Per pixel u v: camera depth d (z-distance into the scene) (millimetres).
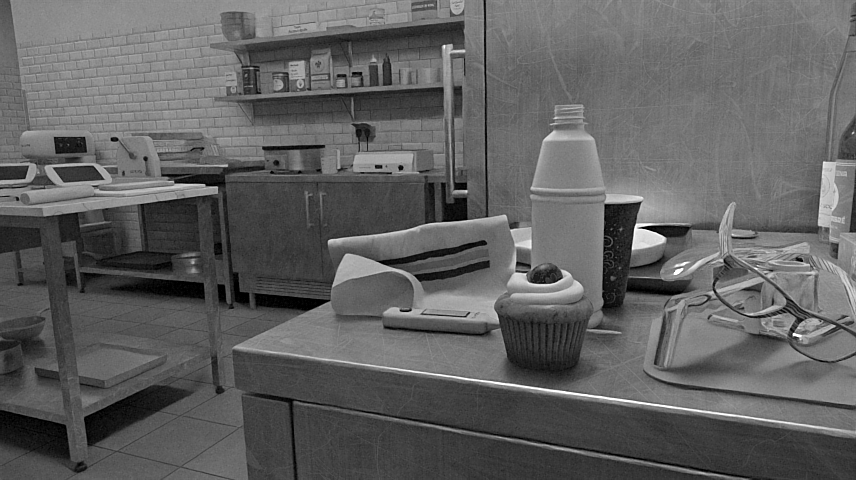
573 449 418
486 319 541
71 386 1978
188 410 2485
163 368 2409
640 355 478
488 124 1262
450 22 3493
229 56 4471
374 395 474
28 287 4778
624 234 592
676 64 1106
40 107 5351
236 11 4091
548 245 532
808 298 507
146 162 4036
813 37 1018
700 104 1101
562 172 518
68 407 1986
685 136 1120
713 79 1086
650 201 1162
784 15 1029
